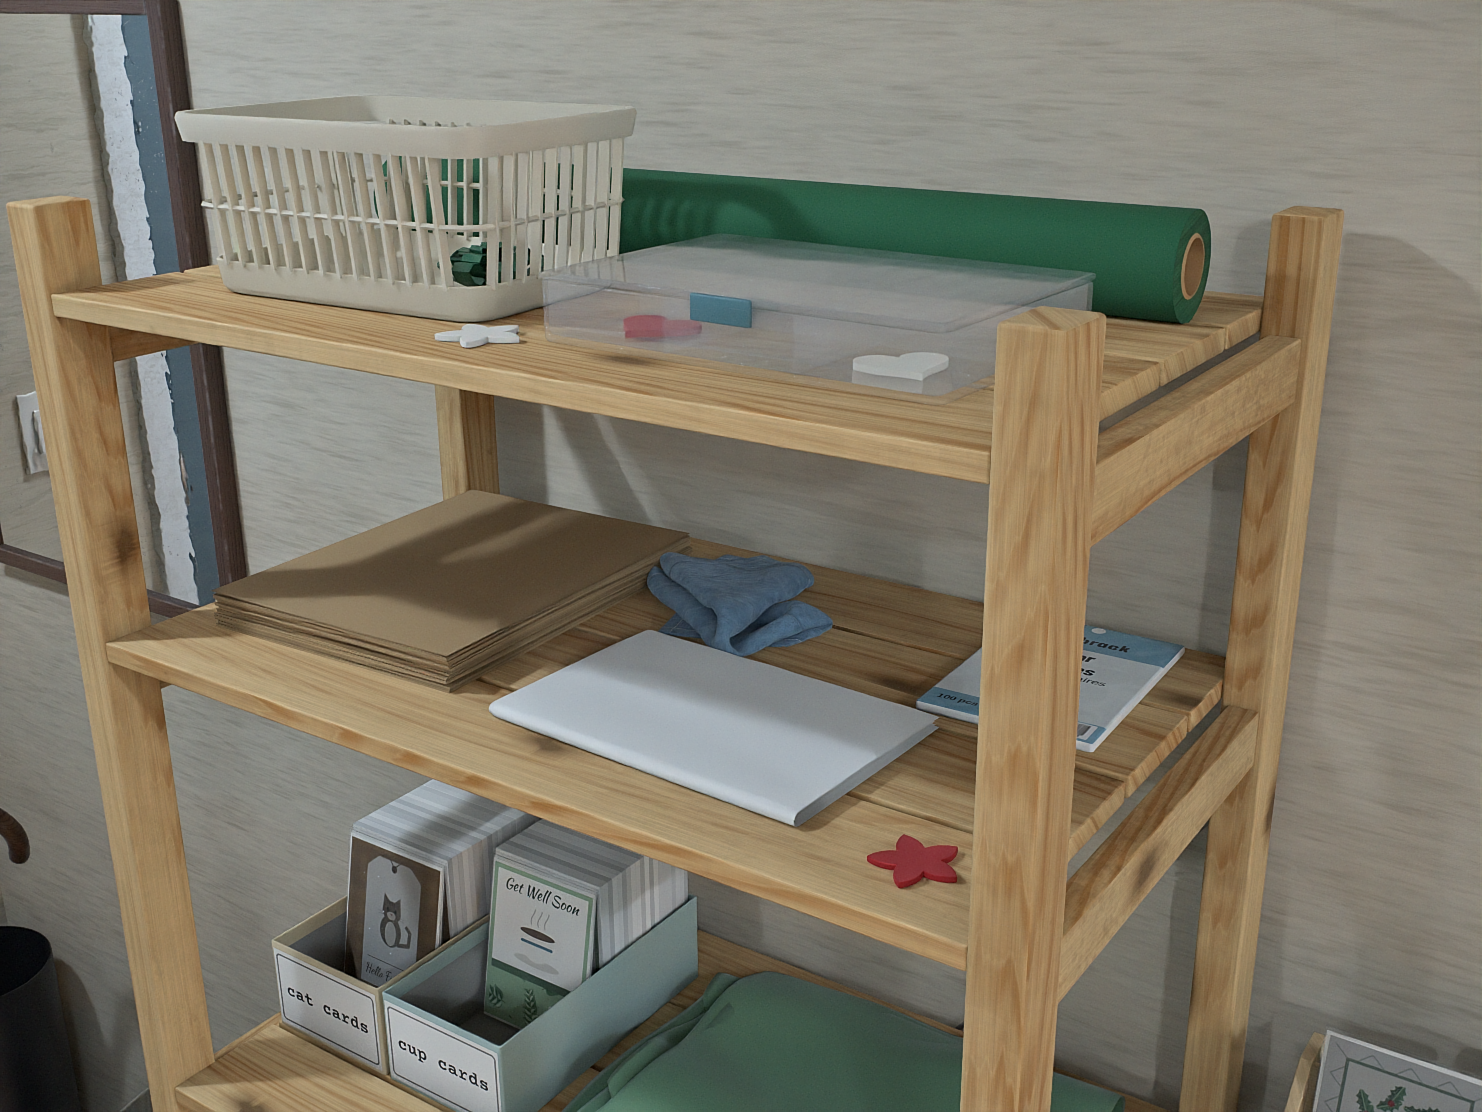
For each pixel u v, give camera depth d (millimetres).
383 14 1460
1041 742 747
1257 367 942
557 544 1299
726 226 1109
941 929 823
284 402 1697
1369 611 1102
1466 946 1132
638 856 1364
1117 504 787
